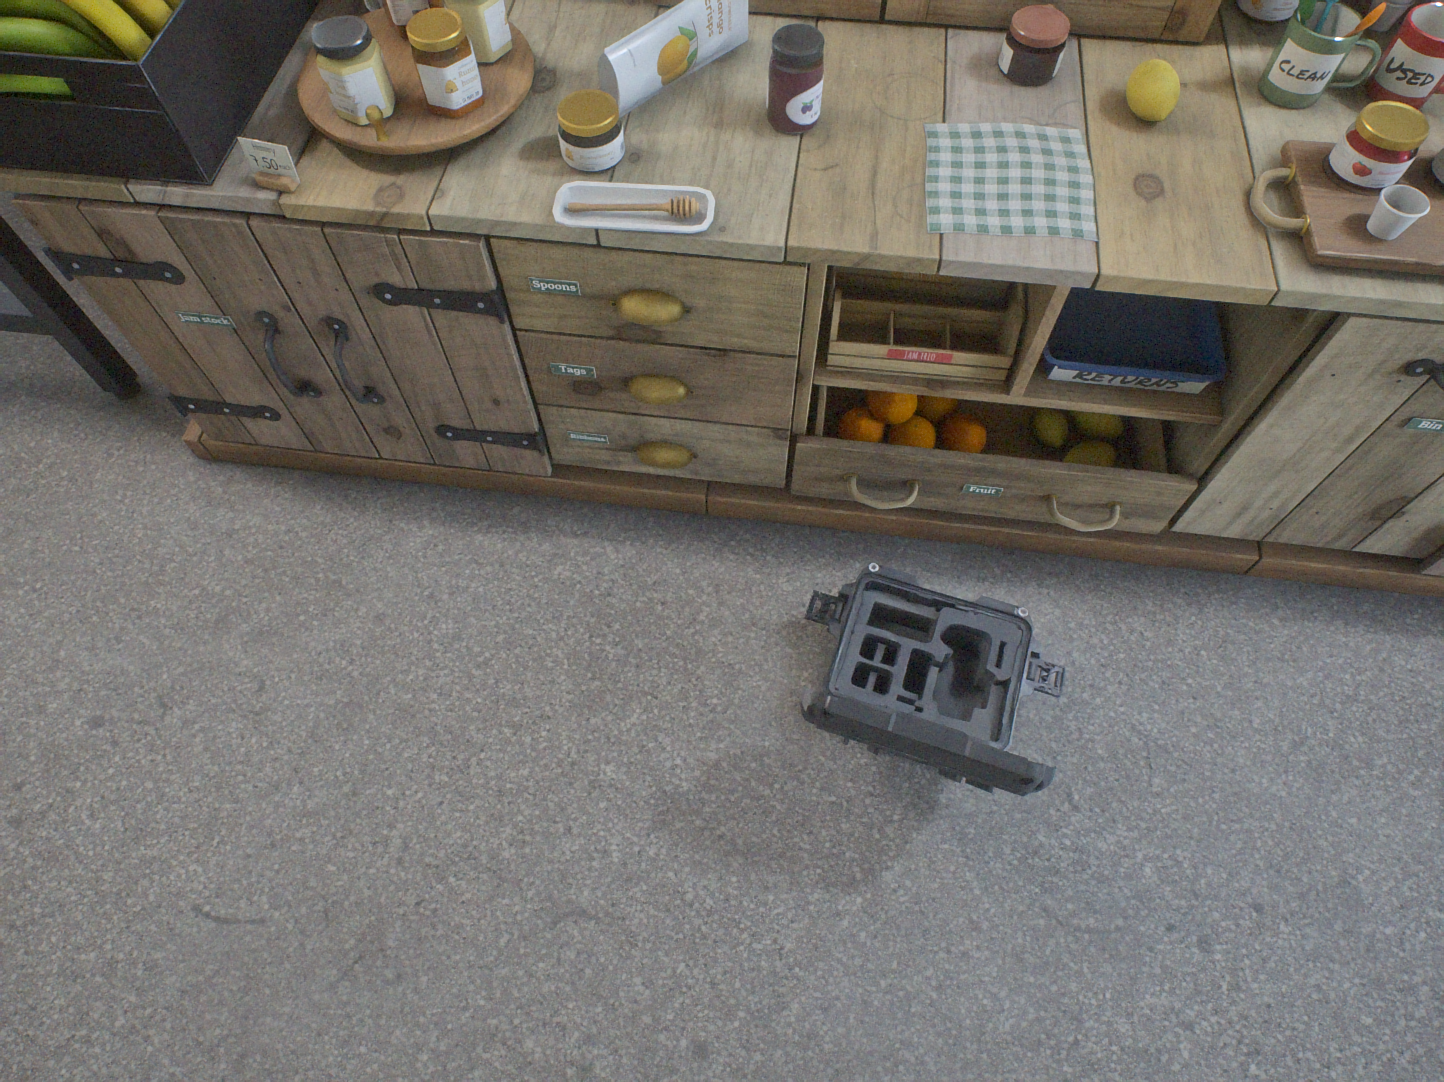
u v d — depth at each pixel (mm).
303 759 1423
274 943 1296
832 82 1220
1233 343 1287
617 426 1446
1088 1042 1225
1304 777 1393
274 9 1219
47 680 1491
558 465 1609
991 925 1297
